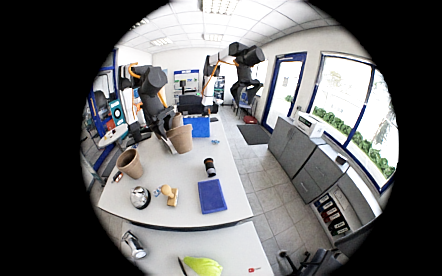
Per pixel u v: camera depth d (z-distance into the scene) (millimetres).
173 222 176
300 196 1191
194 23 875
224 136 566
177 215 197
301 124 1171
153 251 125
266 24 933
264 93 2650
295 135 1289
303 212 969
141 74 130
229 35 1661
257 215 962
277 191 1263
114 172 194
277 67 1925
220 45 2486
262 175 1487
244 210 251
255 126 2973
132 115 292
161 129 234
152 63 2106
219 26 1164
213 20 885
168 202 207
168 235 217
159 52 1928
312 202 1000
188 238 239
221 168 374
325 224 688
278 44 1512
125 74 127
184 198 247
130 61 929
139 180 234
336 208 626
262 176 1471
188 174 323
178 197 243
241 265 178
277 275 321
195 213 218
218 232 291
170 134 271
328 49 565
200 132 504
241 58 263
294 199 1152
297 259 443
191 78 3309
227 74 3689
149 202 189
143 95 159
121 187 172
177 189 252
